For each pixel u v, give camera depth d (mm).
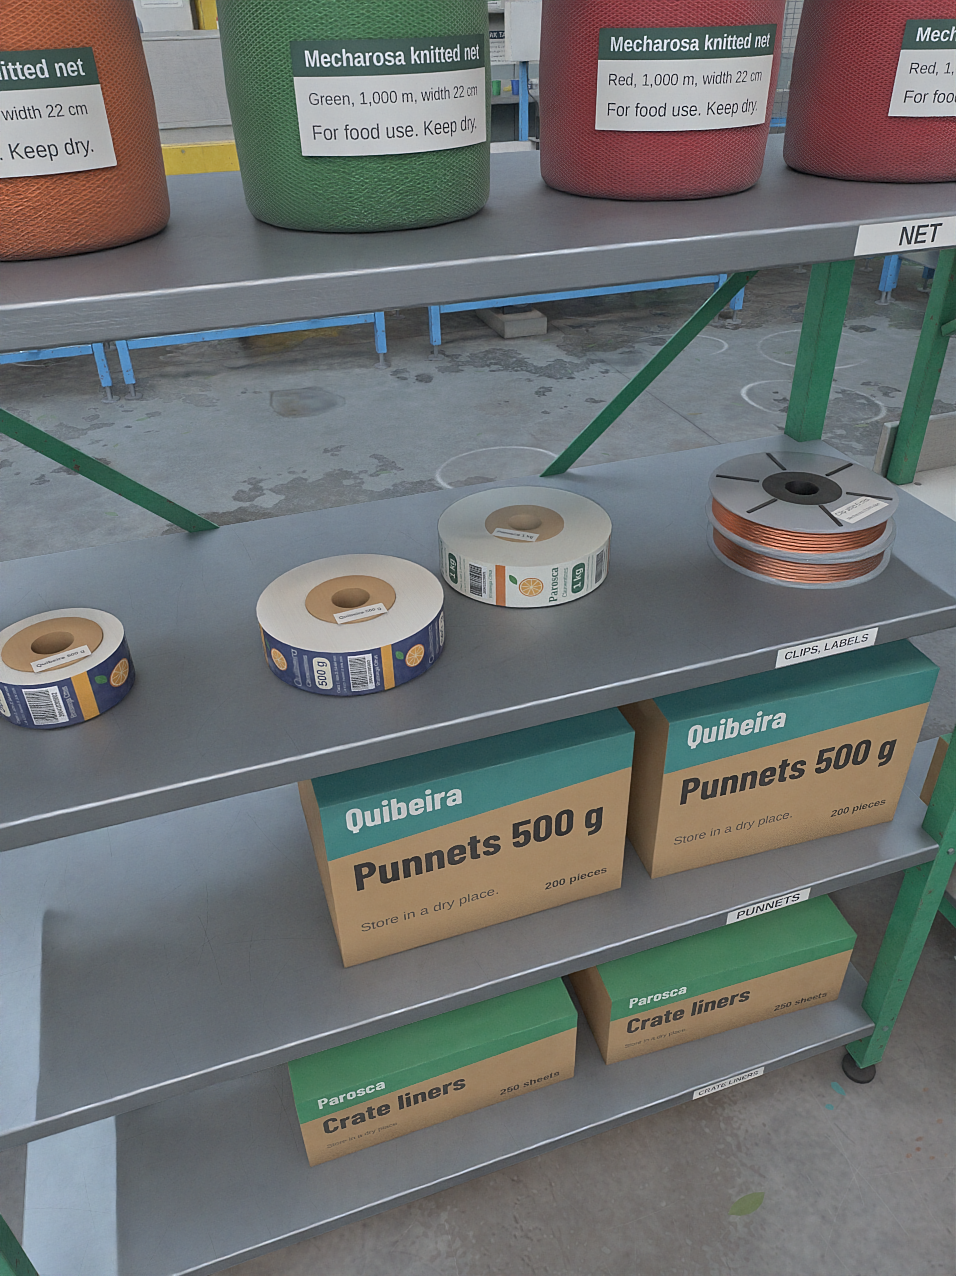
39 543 3201
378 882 1065
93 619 927
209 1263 1231
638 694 930
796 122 898
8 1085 1011
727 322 5156
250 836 1304
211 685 922
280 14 643
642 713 1158
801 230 722
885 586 1051
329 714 882
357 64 651
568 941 1151
